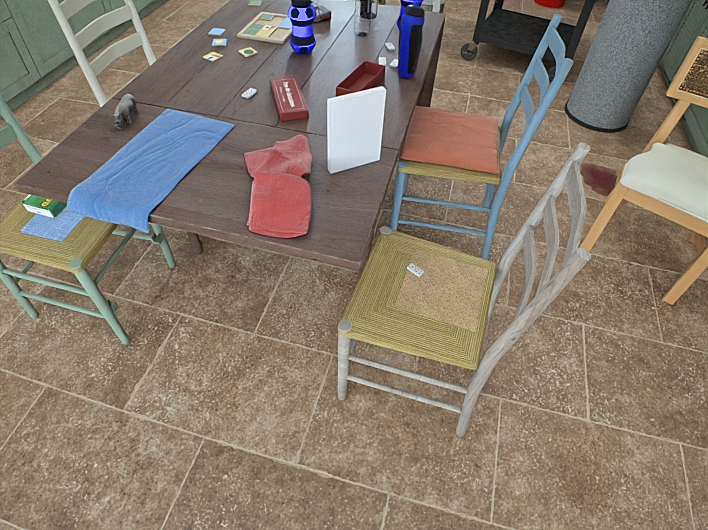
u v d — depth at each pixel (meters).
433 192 2.268
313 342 1.698
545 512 1.339
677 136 2.683
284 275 1.900
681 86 1.729
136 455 1.412
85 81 2.892
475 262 1.379
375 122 1.106
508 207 2.214
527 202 2.242
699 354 1.705
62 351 1.638
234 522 1.301
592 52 2.504
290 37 1.671
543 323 1.781
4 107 1.415
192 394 1.551
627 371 1.652
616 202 1.770
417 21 1.347
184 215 1.052
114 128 1.268
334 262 0.996
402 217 2.145
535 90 2.970
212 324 1.735
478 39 3.061
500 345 1.053
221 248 1.987
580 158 1.028
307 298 1.827
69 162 1.168
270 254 1.972
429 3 3.073
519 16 3.291
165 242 1.793
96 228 1.425
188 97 1.381
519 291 1.881
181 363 1.625
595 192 2.311
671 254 2.044
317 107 1.361
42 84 2.805
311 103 1.375
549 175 2.388
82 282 1.373
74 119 2.606
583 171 2.421
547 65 3.213
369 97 1.044
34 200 1.448
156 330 1.710
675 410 1.556
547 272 0.958
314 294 1.841
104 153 1.195
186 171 1.144
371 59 1.573
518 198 2.259
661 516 1.333
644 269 1.980
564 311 1.821
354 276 1.907
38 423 1.464
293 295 1.835
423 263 1.367
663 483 1.396
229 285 1.858
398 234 1.445
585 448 1.466
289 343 1.694
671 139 2.659
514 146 2.547
